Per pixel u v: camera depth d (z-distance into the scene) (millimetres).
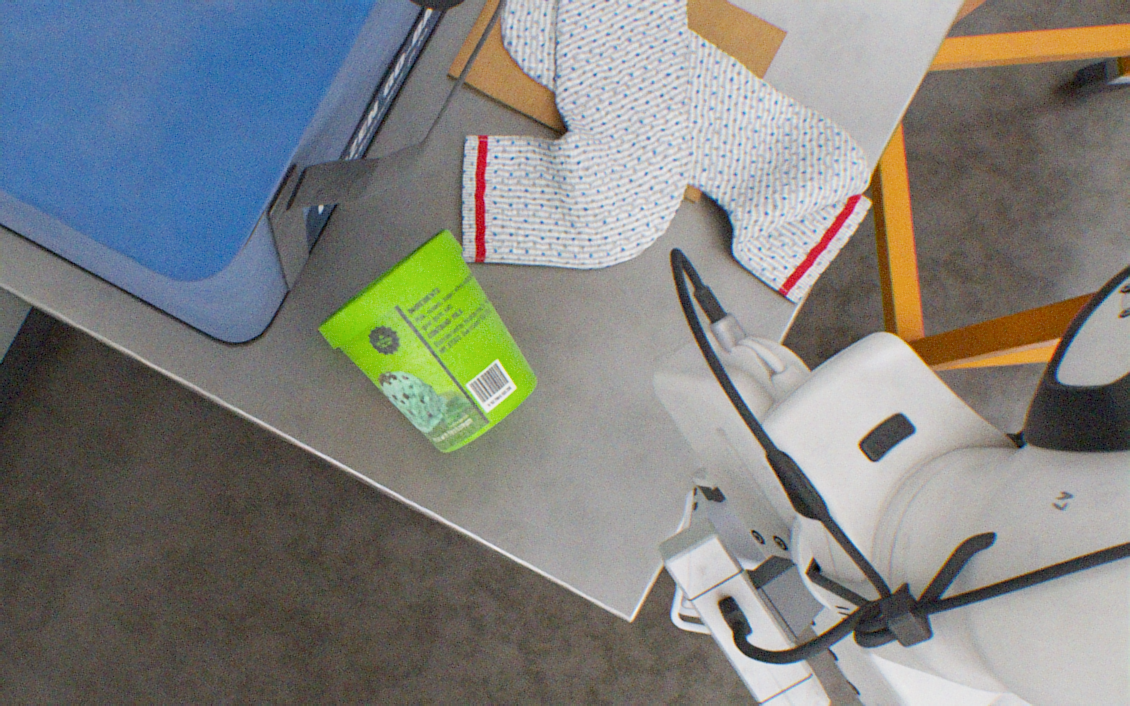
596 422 869
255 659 1736
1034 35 1563
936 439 503
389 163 688
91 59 592
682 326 871
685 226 875
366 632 1737
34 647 1739
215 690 1734
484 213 870
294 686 1734
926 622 463
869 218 1760
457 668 1733
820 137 865
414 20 774
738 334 556
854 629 477
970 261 1755
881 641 469
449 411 797
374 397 871
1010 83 1767
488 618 1736
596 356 871
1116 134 1763
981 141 1764
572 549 864
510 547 865
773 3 882
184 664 1736
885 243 1557
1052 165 1761
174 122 590
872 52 880
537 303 873
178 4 593
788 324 871
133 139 590
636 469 867
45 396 1756
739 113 869
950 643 467
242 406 871
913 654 491
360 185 671
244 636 1738
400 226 876
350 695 1732
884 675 569
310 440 870
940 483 479
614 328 872
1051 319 1210
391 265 875
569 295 873
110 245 589
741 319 871
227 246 587
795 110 874
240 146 589
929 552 468
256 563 1742
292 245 758
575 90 867
